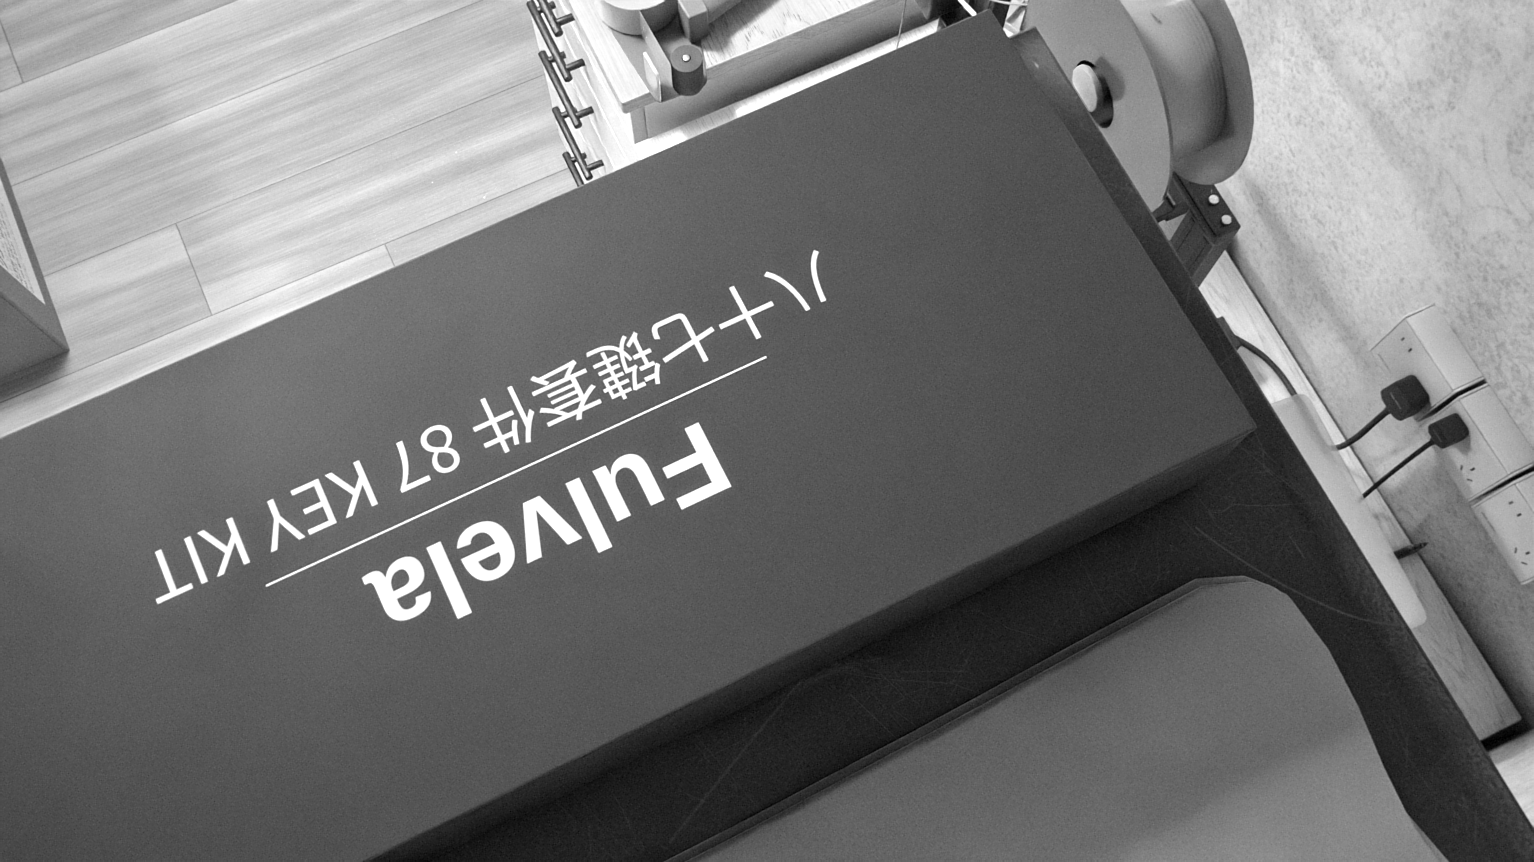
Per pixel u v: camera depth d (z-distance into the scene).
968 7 1.389
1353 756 0.458
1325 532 0.491
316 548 0.434
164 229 2.527
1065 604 0.484
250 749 0.416
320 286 2.492
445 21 2.649
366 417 0.446
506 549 0.433
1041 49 0.548
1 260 2.302
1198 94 1.063
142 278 2.499
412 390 0.448
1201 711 0.462
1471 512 1.478
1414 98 1.294
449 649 0.424
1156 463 0.439
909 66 0.481
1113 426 0.443
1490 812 0.462
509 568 0.431
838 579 0.429
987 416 0.444
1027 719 0.462
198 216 2.534
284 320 0.456
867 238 0.463
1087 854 0.449
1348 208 1.455
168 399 0.448
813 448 0.442
